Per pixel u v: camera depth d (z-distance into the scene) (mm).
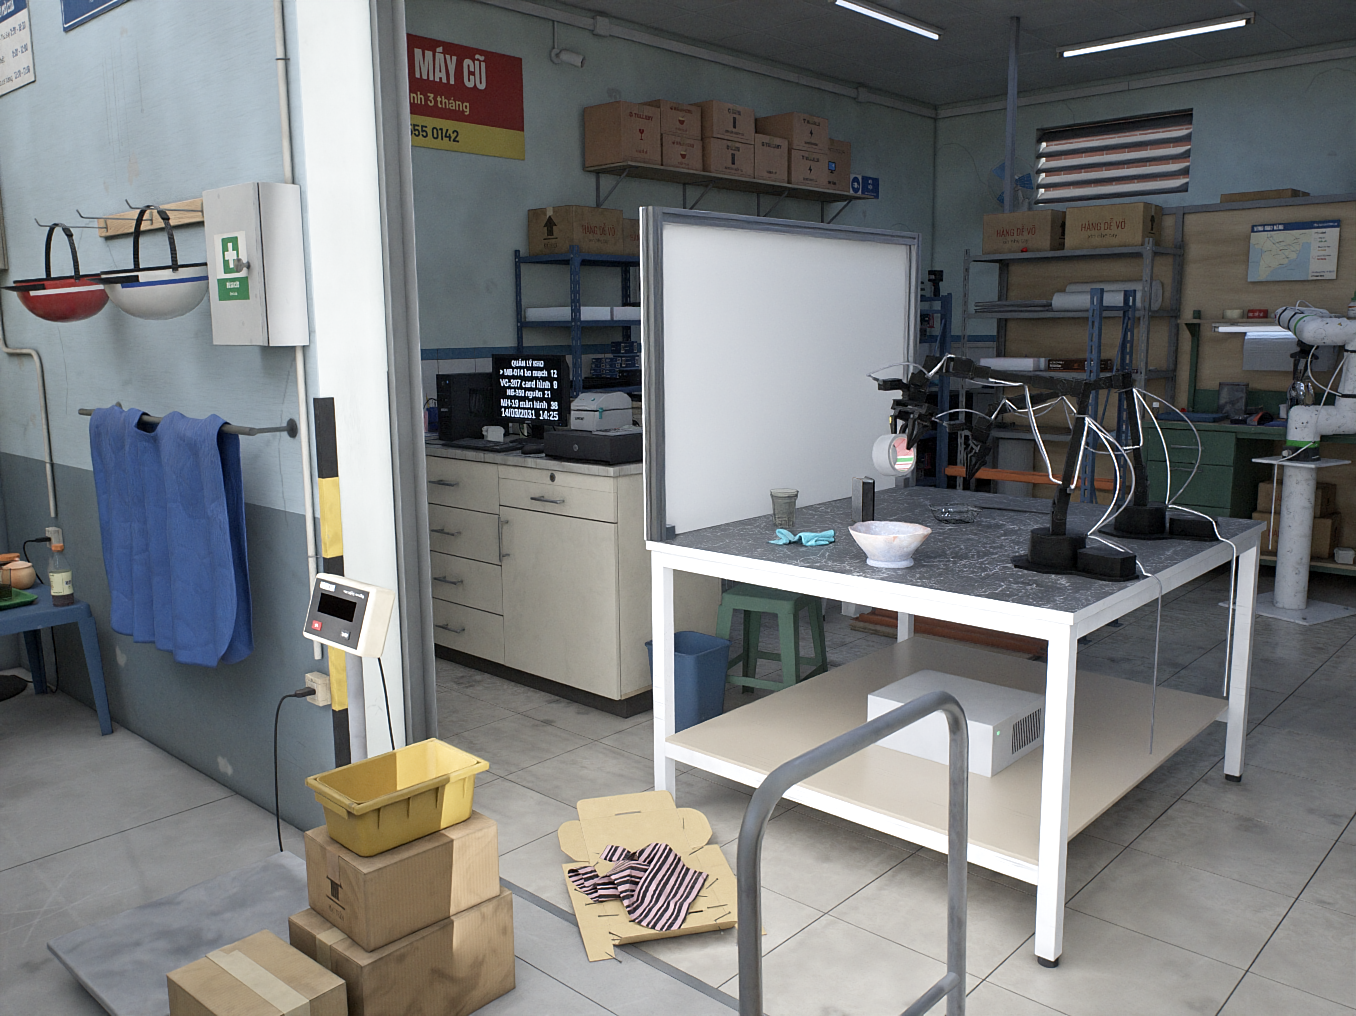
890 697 2977
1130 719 3175
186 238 3084
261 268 2595
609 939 2477
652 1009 2234
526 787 3323
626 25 6712
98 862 2880
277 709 2777
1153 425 5725
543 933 2519
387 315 2817
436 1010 2156
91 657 3741
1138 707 3273
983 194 9240
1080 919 2553
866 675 3598
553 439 3908
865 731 1253
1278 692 4089
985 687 3050
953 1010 1483
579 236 6020
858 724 3160
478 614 4322
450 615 4451
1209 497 5595
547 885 2735
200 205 2965
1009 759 2849
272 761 3120
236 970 2037
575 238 5999
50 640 4285
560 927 2543
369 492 2839
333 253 2698
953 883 1458
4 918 2609
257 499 2989
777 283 3331
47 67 3607
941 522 3238
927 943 2461
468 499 4274
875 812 2619
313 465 2765
